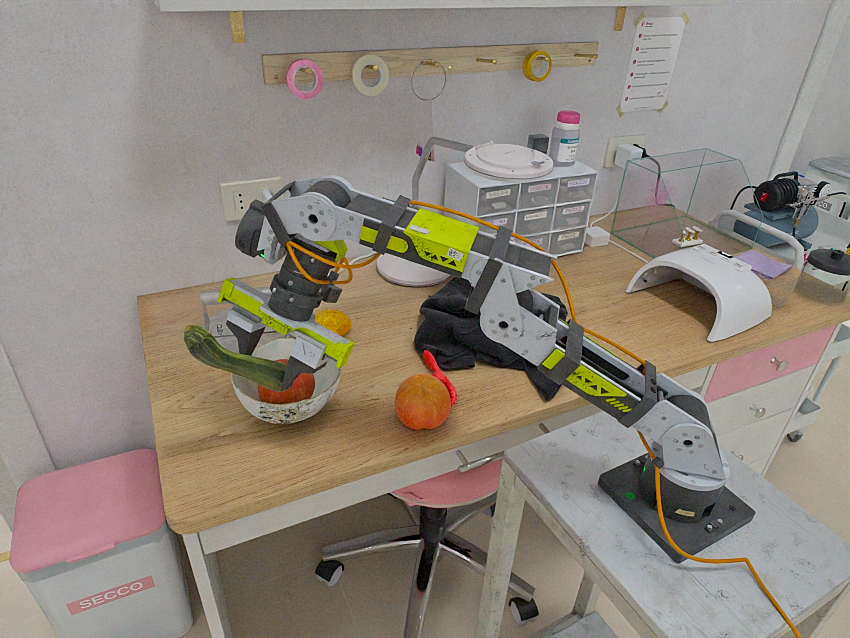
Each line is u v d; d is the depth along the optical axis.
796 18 1.557
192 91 1.037
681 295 1.256
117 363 1.237
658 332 1.134
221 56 1.028
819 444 1.975
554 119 1.393
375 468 0.838
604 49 1.353
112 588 1.191
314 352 0.735
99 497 1.179
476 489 1.164
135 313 1.198
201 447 0.844
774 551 0.734
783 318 1.193
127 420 1.316
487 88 1.277
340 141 1.197
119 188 1.066
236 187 1.146
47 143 0.984
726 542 0.743
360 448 0.853
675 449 0.707
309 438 0.867
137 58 0.977
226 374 0.983
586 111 1.420
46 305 1.116
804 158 3.388
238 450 0.842
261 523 0.841
